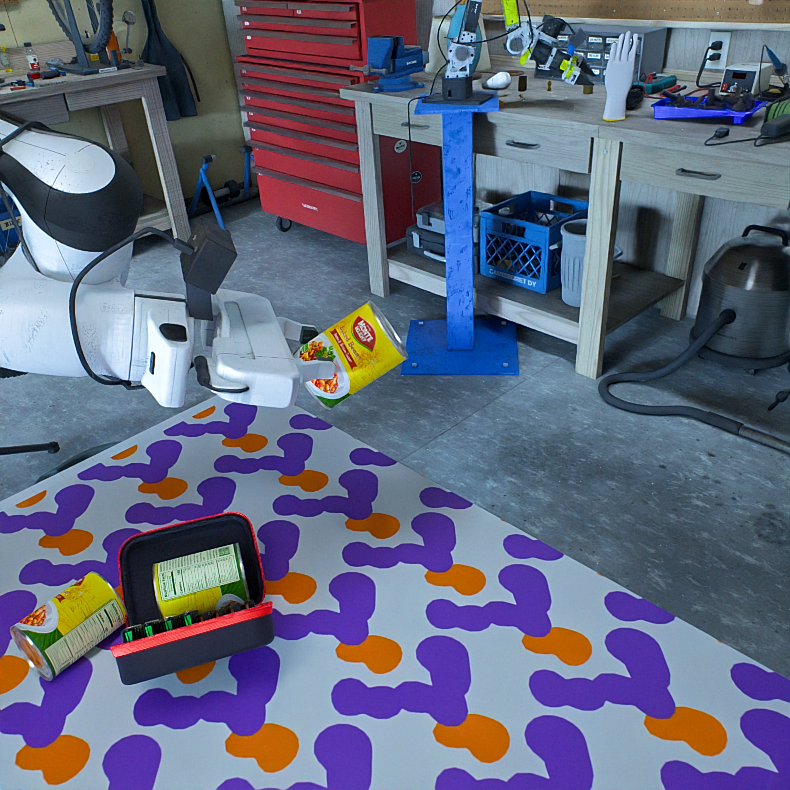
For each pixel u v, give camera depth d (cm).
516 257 316.2
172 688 85.9
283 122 370.8
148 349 69.4
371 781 75.3
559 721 79.6
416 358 293.0
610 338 300.1
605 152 233.8
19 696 86.5
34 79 359.2
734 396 260.3
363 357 77.1
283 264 386.4
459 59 241.0
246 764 77.7
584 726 79.0
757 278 250.1
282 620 93.2
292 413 132.6
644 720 79.2
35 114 346.1
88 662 89.8
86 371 68.7
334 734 79.8
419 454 242.7
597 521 211.5
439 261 329.1
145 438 129.2
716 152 205.3
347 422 260.7
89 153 65.0
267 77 365.3
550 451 239.9
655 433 244.8
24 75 370.8
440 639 89.3
